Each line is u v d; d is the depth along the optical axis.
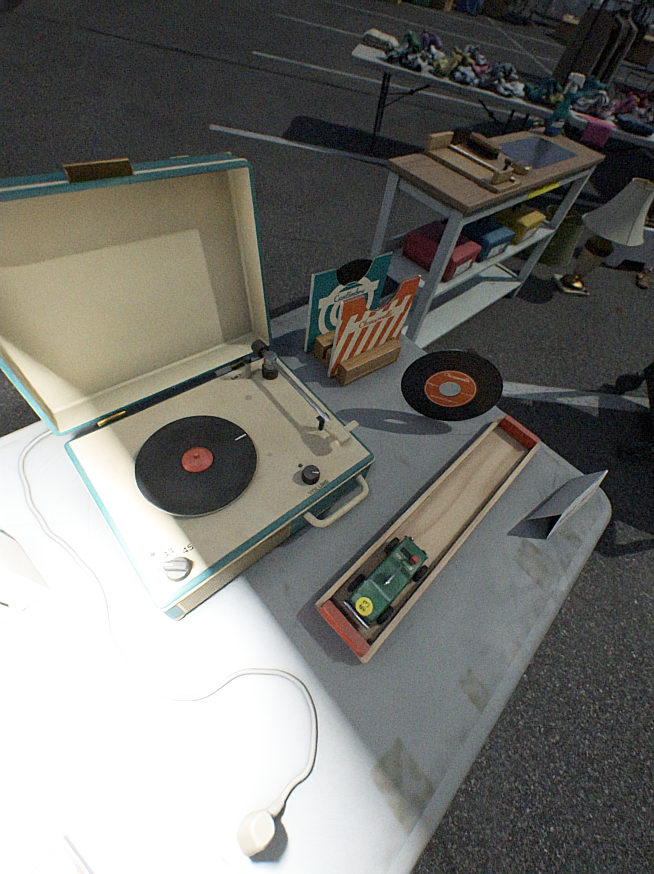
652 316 2.616
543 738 1.085
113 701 0.410
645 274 2.841
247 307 0.603
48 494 0.522
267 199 2.617
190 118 3.186
